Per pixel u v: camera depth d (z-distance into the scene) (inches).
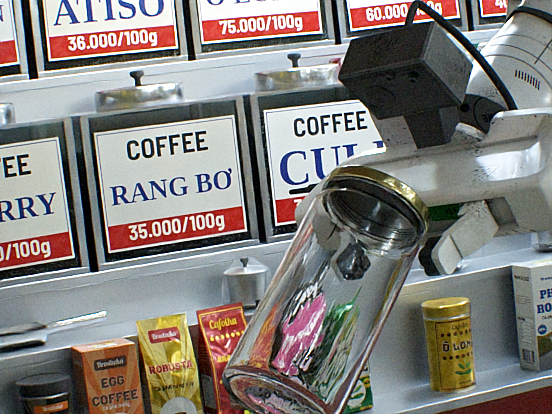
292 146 99.96
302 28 110.43
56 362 88.44
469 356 95.81
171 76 106.33
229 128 98.03
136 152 95.46
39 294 93.15
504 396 95.59
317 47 110.94
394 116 35.71
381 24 113.17
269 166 99.32
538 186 32.20
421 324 98.71
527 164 33.06
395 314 97.86
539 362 98.39
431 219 34.95
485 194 33.15
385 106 35.36
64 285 93.73
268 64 109.41
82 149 94.23
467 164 34.61
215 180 97.79
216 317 90.07
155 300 96.40
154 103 97.43
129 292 95.64
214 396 89.12
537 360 98.46
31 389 84.06
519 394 96.16
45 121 92.89
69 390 85.46
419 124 35.49
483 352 100.84
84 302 94.41
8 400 87.28
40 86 102.28
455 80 34.30
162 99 97.70
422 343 98.81
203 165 97.40
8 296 92.23
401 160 36.91
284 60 109.94
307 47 110.69
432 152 36.22
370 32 113.11
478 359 100.70
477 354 100.65
